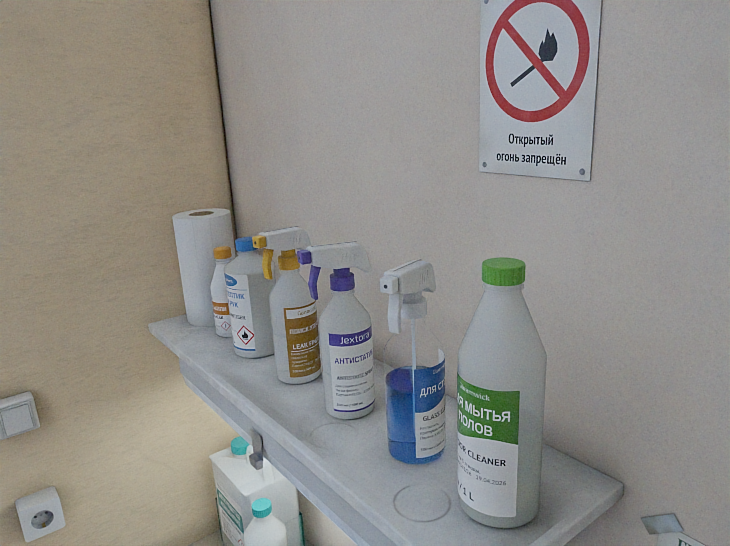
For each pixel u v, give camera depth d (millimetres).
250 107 1143
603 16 549
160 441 1306
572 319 650
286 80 1017
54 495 1149
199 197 1247
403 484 657
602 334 623
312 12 914
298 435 764
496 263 541
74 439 1188
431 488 648
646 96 533
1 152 1012
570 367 666
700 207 516
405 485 655
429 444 678
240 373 949
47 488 1172
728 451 543
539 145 633
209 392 1011
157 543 1353
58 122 1056
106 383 1205
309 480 760
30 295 1085
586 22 561
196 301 1145
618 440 636
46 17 1012
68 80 1052
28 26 999
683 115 511
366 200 907
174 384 1299
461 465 592
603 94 565
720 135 491
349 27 849
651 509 621
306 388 888
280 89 1039
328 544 1290
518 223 681
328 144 957
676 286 549
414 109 778
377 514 612
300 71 976
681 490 589
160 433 1302
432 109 752
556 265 651
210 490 1413
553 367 685
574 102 589
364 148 883
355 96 873
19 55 1000
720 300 520
